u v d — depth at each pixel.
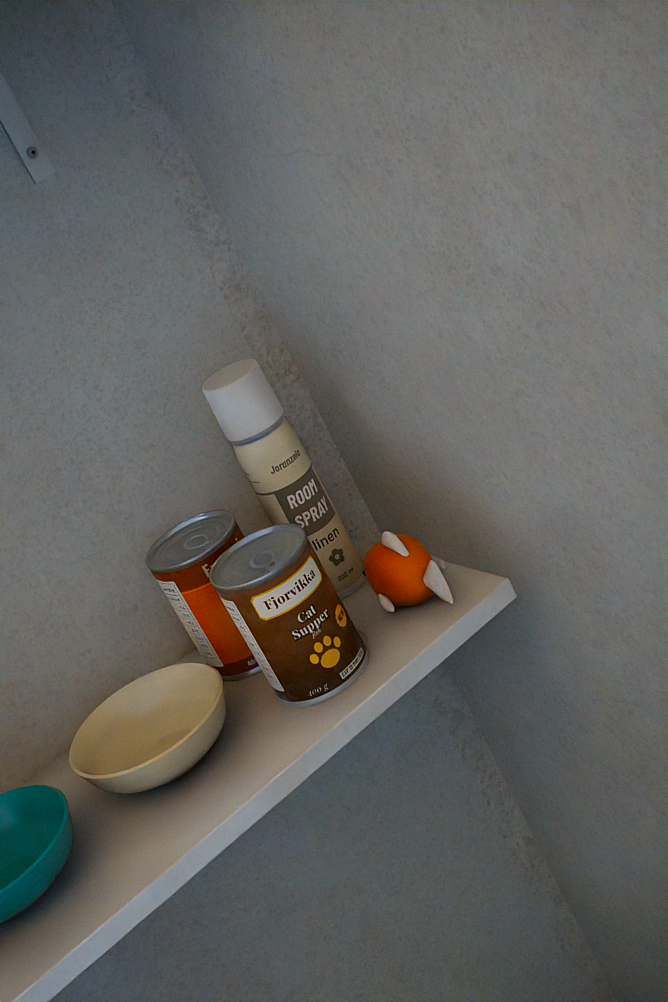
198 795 0.997
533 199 0.834
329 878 1.302
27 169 1.048
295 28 0.911
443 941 1.389
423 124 0.871
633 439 0.902
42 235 1.066
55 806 1.005
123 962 1.197
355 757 1.298
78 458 1.108
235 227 1.134
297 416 1.210
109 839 0.999
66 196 1.071
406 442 1.134
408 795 1.338
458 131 0.849
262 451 1.087
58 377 1.089
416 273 0.976
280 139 1.005
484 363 0.980
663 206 0.757
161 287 1.125
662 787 1.158
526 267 0.879
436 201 0.908
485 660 1.269
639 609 1.020
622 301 0.829
